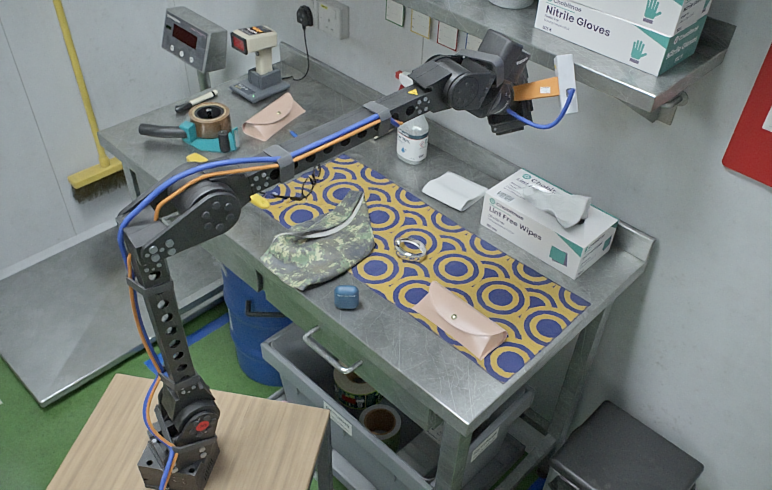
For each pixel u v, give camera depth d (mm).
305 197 1614
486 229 1570
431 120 1787
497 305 1396
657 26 1089
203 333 2449
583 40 1187
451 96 1004
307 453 1228
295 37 2071
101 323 2382
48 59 2300
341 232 1526
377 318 1357
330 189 1651
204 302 2475
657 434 1685
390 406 2065
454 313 1327
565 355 1900
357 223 1551
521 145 1655
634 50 1131
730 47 1215
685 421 1706
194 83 2647
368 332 1330
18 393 2232
